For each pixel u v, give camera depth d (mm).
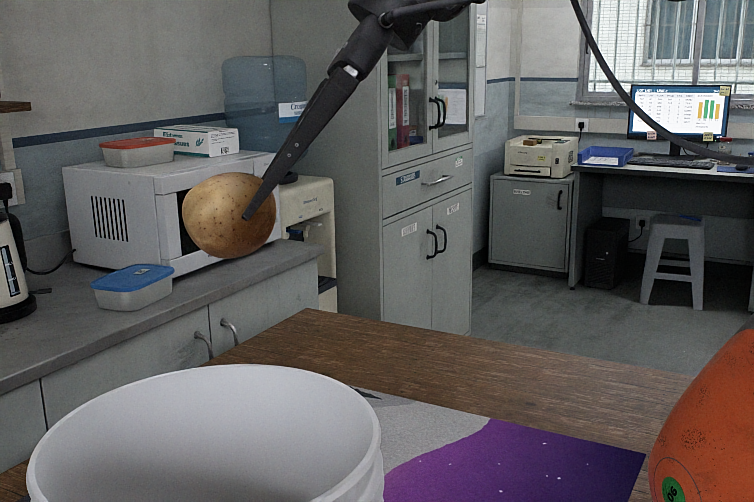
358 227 2753
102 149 1944
